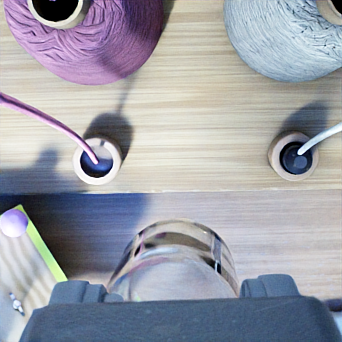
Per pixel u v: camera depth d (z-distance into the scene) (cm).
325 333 5.9
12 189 45.0
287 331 5.9
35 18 30.0
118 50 33.3
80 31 30.1
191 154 44.6
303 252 47.9
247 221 47.4
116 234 47.5
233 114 44.0
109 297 6.9
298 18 30.0
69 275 48.1
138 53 38.1
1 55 43.1
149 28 37.5
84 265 48.0
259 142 44.4
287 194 47.0
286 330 5.9
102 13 29.9
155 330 6.0
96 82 40.6
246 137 44.4
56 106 43.8
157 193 46.9
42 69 43.3
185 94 43.7
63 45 30.1
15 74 43.4
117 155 42.7
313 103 43.9
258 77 43.5
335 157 44.7
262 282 12.9
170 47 43.1
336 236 47.7
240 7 37.4
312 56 31.5
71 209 47.1
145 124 44.1
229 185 45.0
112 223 47.4
